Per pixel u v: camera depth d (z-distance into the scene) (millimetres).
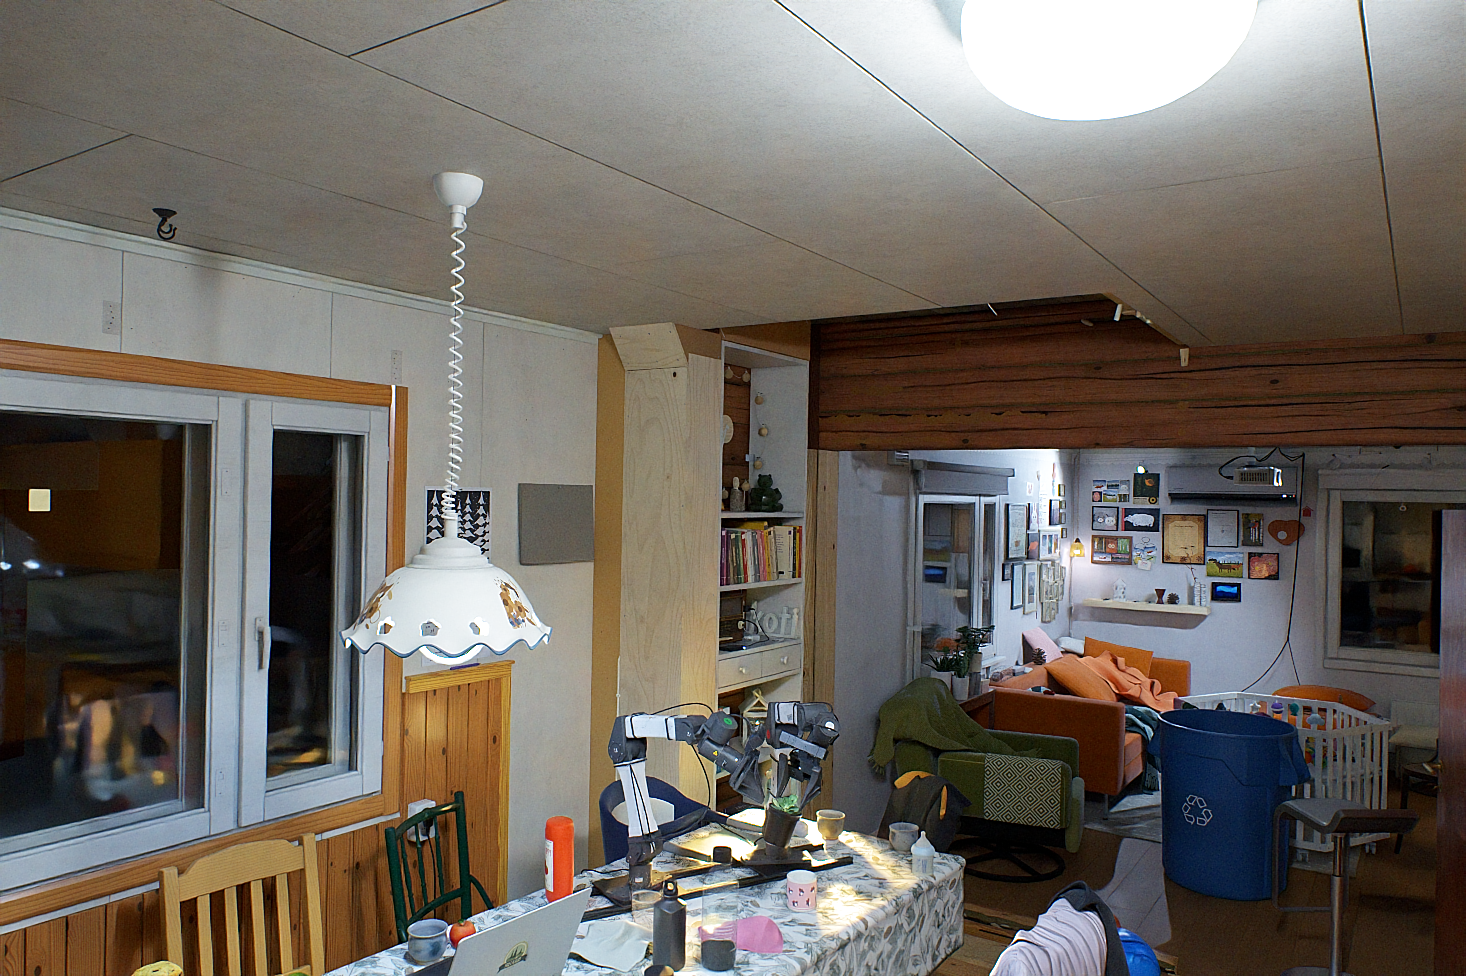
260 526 2853
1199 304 3195
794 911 2704
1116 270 2754
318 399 3013
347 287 3088
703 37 1404
